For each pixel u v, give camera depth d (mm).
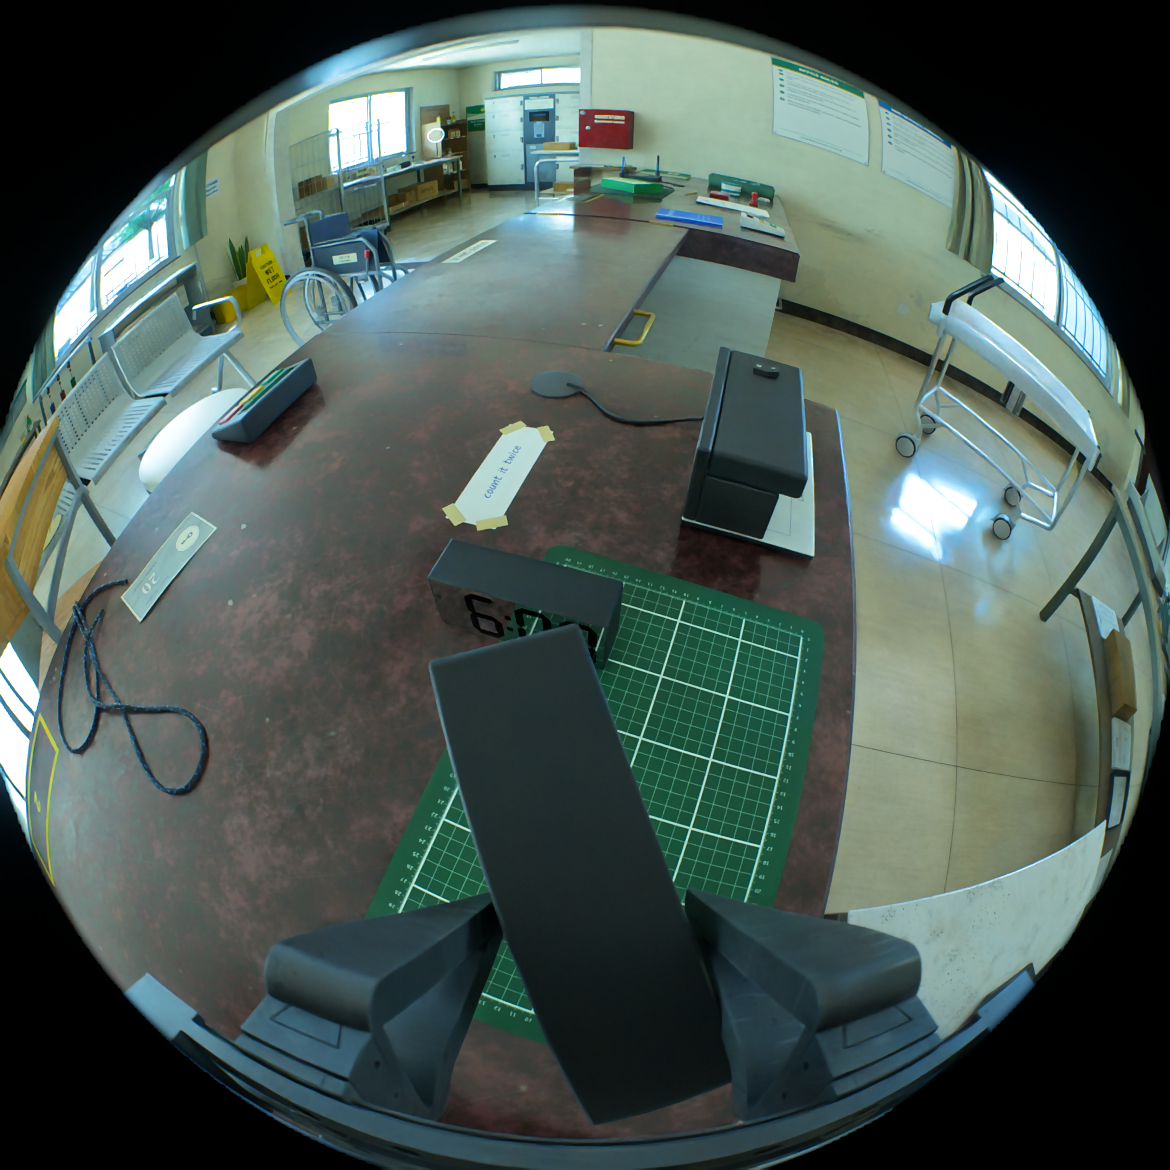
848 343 2610
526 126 4678
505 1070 205
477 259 934
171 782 300
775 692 358
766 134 1759
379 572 423
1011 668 1302
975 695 1255
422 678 366
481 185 6041
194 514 471
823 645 381
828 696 357
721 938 90
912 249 1988
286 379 558
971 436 2130
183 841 273
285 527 456
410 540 443
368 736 339
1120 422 1564
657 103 1787
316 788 313
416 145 4552
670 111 1822
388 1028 71
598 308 743
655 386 591
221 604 402
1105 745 816
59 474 648
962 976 208
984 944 221
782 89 1344
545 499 472
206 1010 182
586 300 765
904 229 1899
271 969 51
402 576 420
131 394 2406
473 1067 205
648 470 497
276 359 2473
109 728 317
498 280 836
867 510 1705
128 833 263
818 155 1743
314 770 321
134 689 344
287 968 51
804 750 331
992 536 1671
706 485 406
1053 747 1103
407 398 580
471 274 867
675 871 287
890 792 1109
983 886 257
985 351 1235
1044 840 912
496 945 108
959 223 1545
